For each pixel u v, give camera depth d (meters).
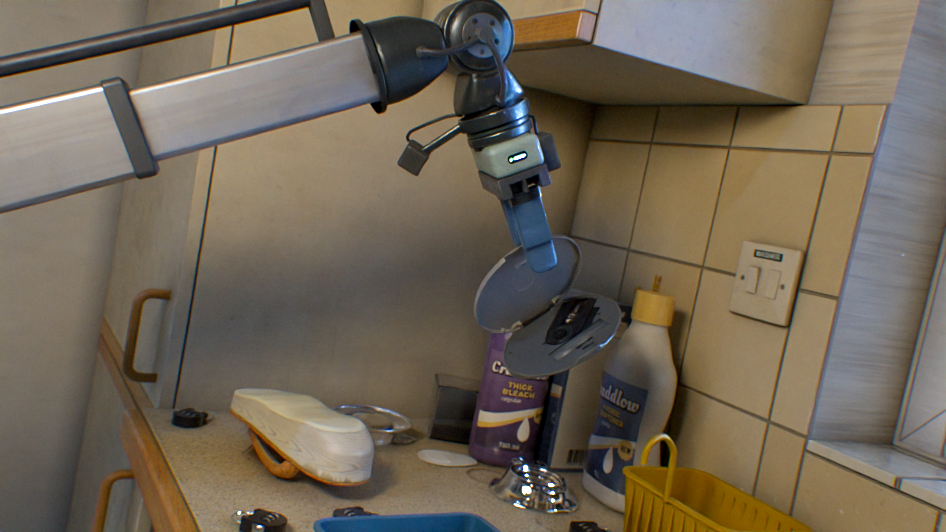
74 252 1.673
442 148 1.292
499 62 0.808
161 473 0.953
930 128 0.991
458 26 0.806
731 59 0.988
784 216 1.049
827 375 0.988
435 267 1.320
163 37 0.764
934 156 1.002
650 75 1.029
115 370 1.487
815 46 1.039
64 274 1.672
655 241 1.237
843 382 1.001
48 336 1.678
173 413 1.117
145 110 0.745
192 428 1.114
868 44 0.993
